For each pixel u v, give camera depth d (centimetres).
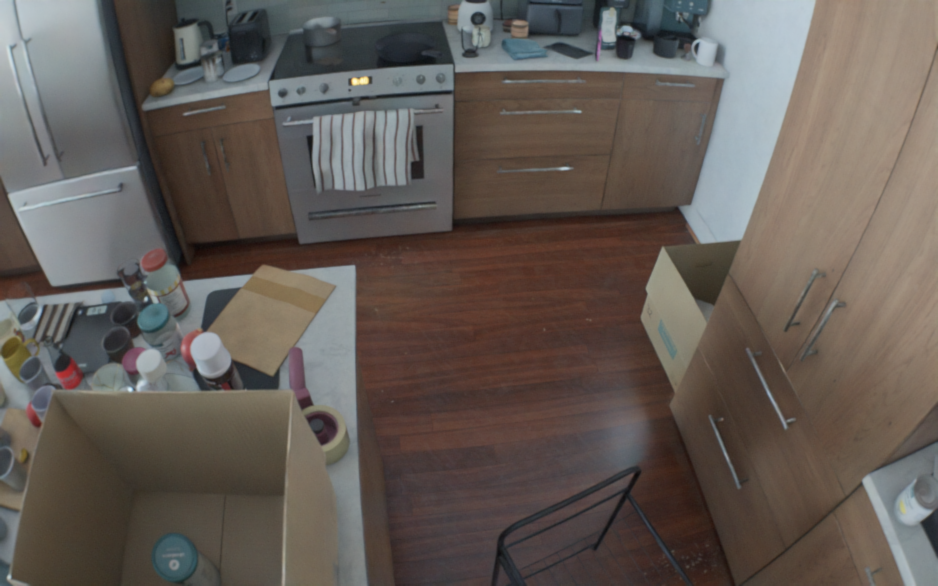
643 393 222.0
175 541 70.3
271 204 253.2
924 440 95.1
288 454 63.8
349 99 224.9
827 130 107.3
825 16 99.0
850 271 105.5
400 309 248.9
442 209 270.2
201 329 107.1
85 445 72.1
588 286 264.5
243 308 121.1
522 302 255.3
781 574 128.6
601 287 264.4
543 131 252.8
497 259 274.8
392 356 230.2
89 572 63.3
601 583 165.4
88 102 177.6
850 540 101.8
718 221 271.9
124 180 206.8
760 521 142.0
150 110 205.5
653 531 134.7
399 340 236.4
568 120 250.7
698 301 242.0
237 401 70.3
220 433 75.4
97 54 165.5
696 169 281.8
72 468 66.8
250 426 74.8
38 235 211.6
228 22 242.2
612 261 277.8
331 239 270.5
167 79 202.7
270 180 244.3
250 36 216.5
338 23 234.7
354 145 227.3
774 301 136.1
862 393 102.3
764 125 221.3
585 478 194.3
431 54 214.4
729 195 258.6
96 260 230.8
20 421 89.6
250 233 262.0
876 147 92.5
